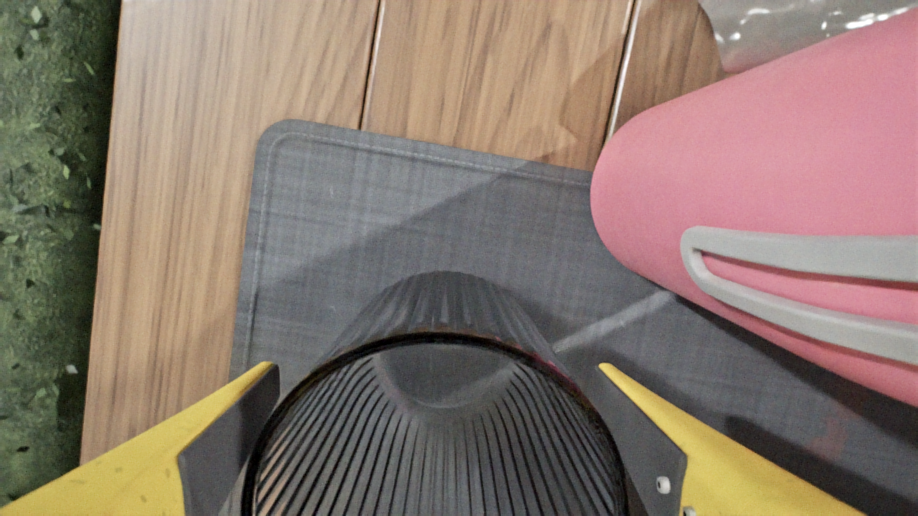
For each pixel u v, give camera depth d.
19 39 0.587
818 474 0.244
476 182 0.223
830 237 0.080
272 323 0.231
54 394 0.662
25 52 0.587
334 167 0.222
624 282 0.230
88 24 0.604
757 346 0.235
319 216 0.225
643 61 0.222
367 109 0.223
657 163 0.149
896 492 0.245
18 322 0.627
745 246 0.097
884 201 0.073
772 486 0.076
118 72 0.220
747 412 0.239
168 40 0.218
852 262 0.075
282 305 0.230
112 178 0.225
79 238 0.648
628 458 0.113
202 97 0.221
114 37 0.631
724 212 0.110
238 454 0.109
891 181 0.073
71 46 0.599
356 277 0.228
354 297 0.230
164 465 0.083
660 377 0.236
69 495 0.071
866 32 0.093
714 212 0.114
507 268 0.229
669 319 0.233
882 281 0.075
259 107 0.222
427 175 0.223
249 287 0.228
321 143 0.220
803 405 0.239
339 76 0.221
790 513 0.070
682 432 0.096
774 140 0.096
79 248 0.651
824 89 0.090
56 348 0.656
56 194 0.623
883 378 0.086
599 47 0.221
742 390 0.238
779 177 0.093
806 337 0.098
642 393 0.116
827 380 0.237
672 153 0.141
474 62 0.221
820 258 0.080
